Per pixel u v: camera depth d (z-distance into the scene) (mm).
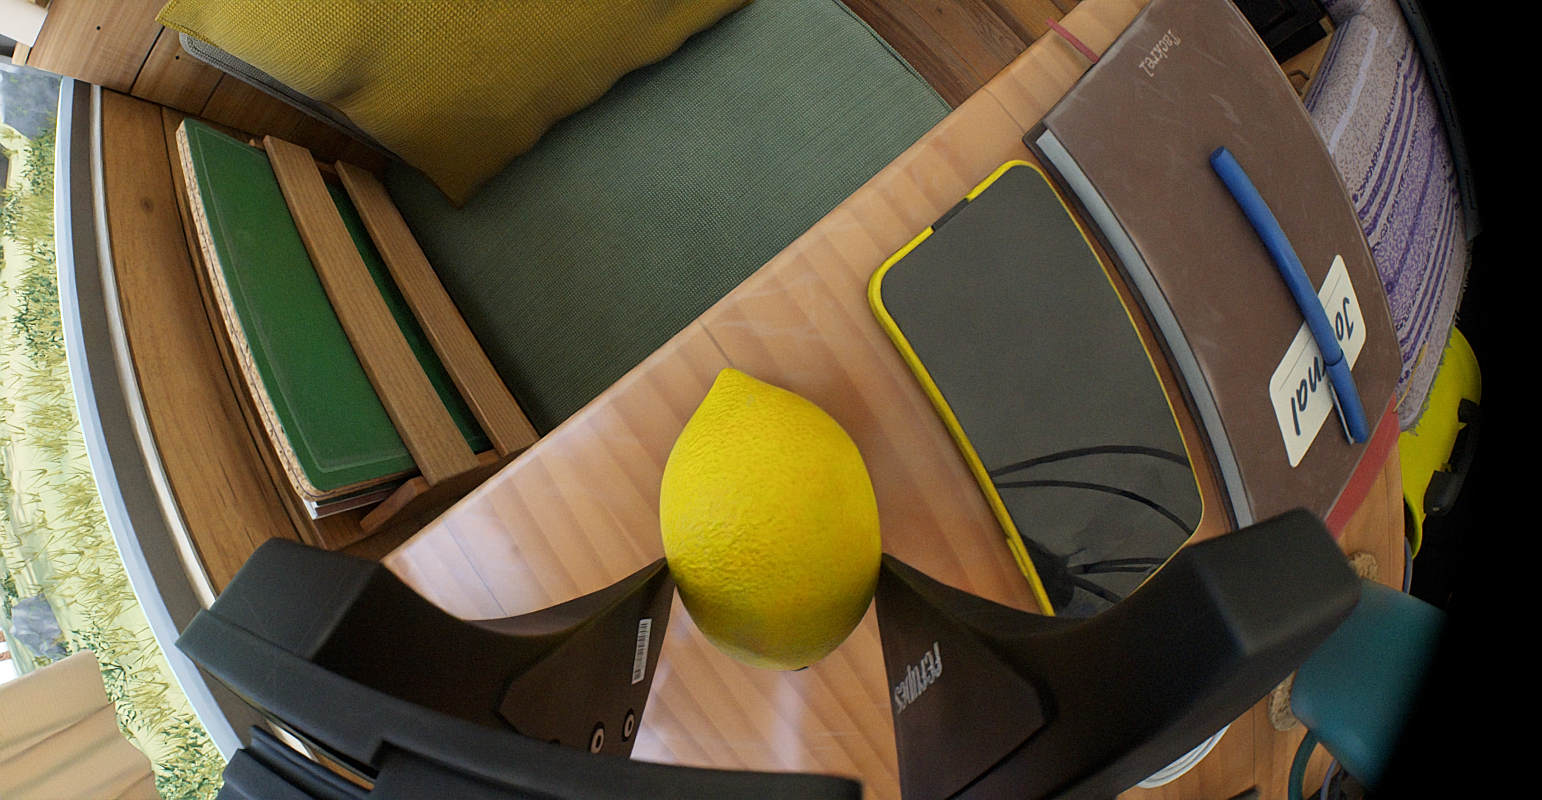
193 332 245
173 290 245
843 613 96
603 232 446
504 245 481
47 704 72
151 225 250
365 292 308
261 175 288
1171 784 79
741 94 402
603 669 85
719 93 409
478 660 52
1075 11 107
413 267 383
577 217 454
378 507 260
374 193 403
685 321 424
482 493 189
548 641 68
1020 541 116
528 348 477
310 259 290
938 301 125
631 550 169
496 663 55
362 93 316
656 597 119
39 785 54
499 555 187
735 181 408
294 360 223
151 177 267
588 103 415
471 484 349
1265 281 72
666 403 164
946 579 132
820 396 147
